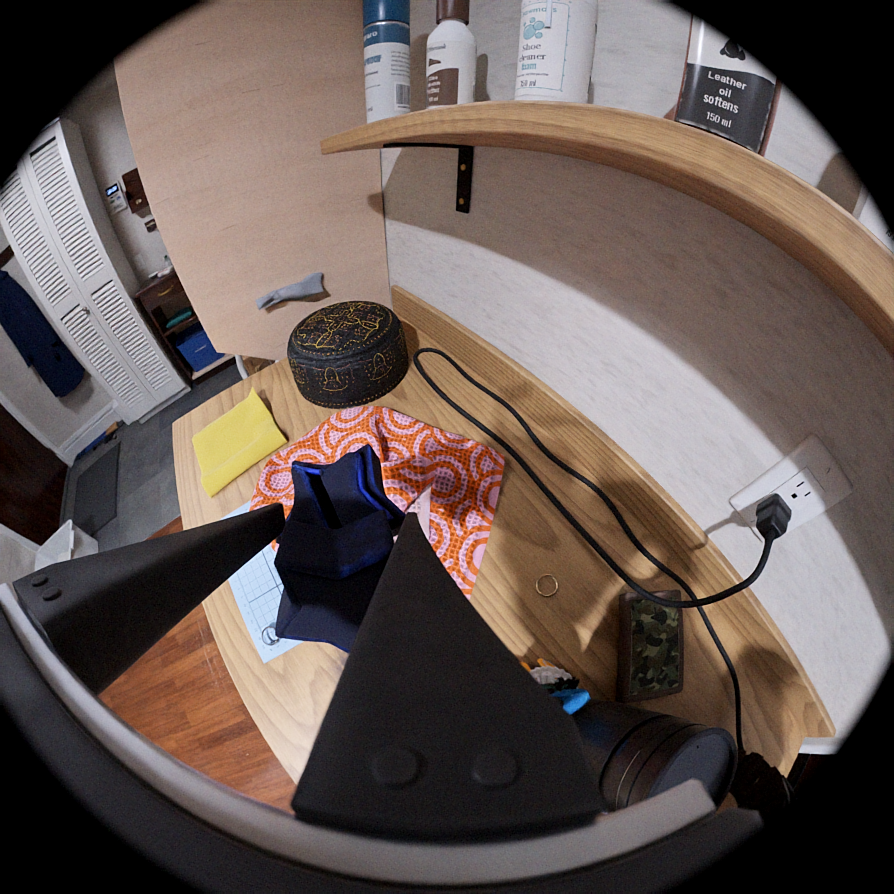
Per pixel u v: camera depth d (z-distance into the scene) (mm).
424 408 401
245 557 77
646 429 258
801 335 89
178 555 51
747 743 102
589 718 141
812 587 110
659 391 226
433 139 157
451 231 330
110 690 542
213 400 415
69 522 799
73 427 1215
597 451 315
